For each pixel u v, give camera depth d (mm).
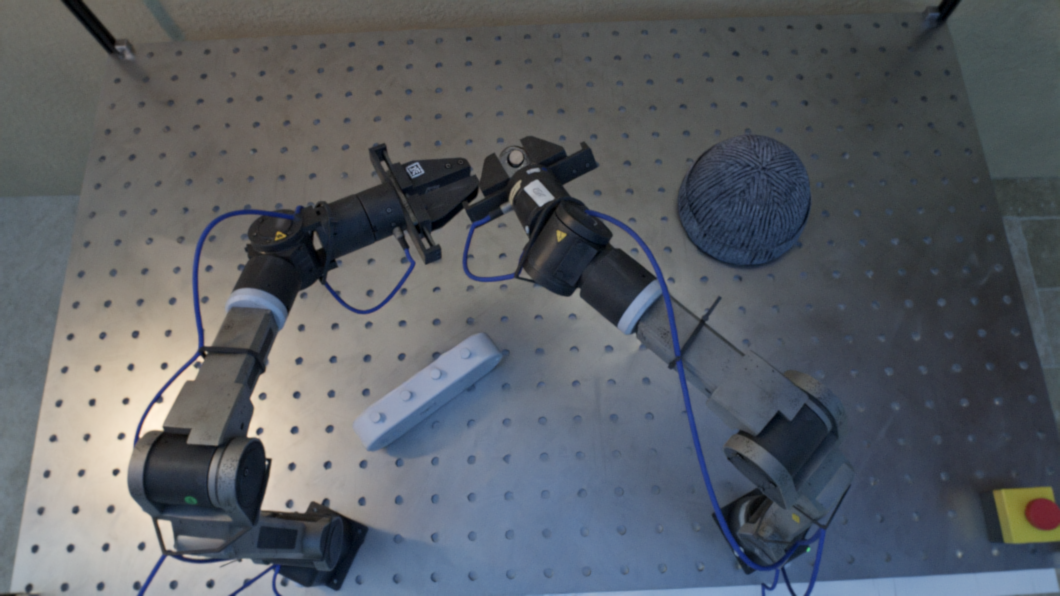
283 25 1330
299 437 999
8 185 1908
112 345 1046
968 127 1145
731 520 934
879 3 1293
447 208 774
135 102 1182
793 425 581
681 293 1060
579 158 755
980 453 978
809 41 1202
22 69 1434
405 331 1047
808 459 611
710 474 975
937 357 1023
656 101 1168
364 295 1066
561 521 958
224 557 609
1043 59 1450
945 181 1122
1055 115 1651
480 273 1075
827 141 1140
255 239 713
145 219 1112
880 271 1067
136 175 1137
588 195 1114
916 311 1046
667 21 1219
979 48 1417
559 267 632
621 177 1123
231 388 604
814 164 1126
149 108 1178
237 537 594
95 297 1071
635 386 1016
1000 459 975
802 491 603
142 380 1028
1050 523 873
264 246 706
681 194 1082
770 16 1220
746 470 602
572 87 1178
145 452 568
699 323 607
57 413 1014
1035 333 1803
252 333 647
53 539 958
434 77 1188
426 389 941
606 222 1099
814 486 608
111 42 1191
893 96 1165
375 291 1068
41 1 1252
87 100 1544
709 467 978
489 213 748
